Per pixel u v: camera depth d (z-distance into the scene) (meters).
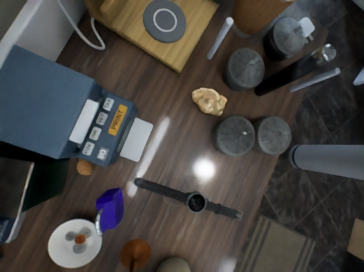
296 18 0.388
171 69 0.323
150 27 0.294
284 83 0.281
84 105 0.205
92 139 0.235
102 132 0.238
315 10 1.345
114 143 0.242
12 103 0.185
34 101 0.190
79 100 0.200
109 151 0.239
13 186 0.192
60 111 0.195
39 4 0.215
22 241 0.267
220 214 0.337
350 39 1.416
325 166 0.576
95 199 0.290
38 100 0.191
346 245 1.356
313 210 1.296
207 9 0.323
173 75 0.324
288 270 1.232
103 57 0.298
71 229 0.274
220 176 0.339
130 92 0.307
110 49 0.301
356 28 1.433
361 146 0.497
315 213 1.299
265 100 0.365
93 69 0.294
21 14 0.210
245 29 0.330
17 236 0.265
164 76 0.320
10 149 0.243
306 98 1.307
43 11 0.224
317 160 0.601
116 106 0.243
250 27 0.320
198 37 0.318
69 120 0.197
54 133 0.193
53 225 0.276
